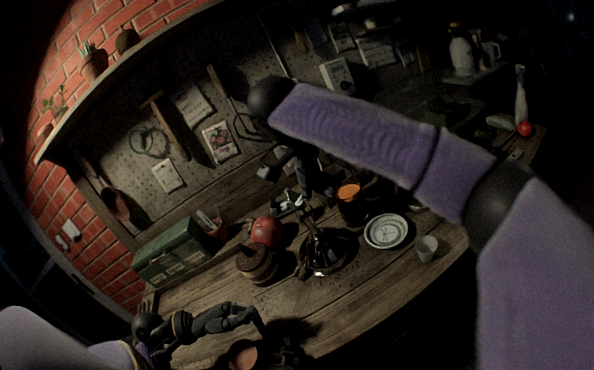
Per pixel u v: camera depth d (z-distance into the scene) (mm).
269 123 247
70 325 653
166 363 237
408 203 477
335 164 669
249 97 243
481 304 76
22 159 325
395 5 612
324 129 204
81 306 661
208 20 447
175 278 611
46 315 531
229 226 737
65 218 514
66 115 313
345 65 628
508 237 74
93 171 472
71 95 388
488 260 83
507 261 64
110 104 450
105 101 438
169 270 589
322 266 417
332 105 199
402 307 305
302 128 219
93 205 522
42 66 262
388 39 668
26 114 285
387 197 532
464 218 156
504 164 124
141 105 471
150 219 641
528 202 75
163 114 513
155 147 564
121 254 674
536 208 67
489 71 720
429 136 163
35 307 470
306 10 544
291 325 358
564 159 936
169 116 547
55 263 531
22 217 375
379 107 193
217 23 481
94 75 334
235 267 597
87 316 696
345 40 626
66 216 512
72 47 314
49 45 246
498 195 116
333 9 566
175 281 611
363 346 365
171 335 249
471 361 564
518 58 1104
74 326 670
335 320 336
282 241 567
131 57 354
